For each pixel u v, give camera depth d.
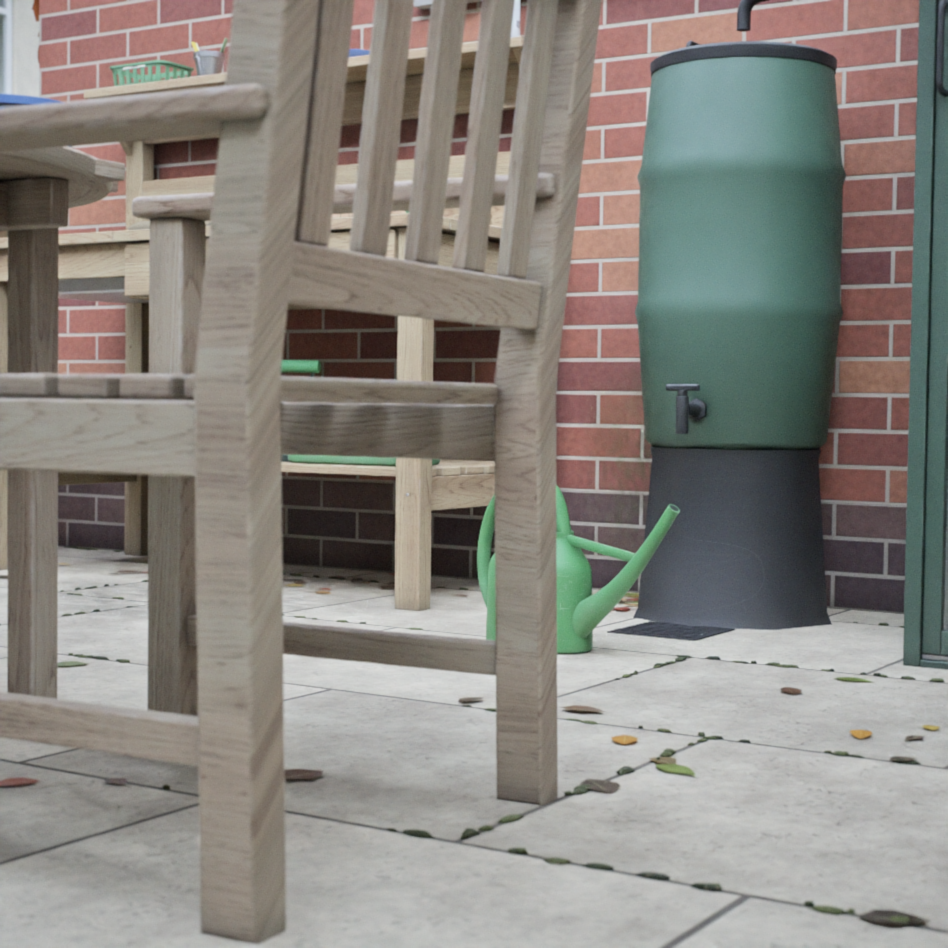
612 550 2.705
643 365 3.244
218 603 1.268
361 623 3.098
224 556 1.264
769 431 3.101
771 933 1.308
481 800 1.733
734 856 1.530
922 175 2.644
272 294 1.259
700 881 1.448
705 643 2.905
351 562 4.099
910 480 2.668
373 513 4.059
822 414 3.173
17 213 2.050
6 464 1.378
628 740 2.036
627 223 3.665
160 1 4.383
